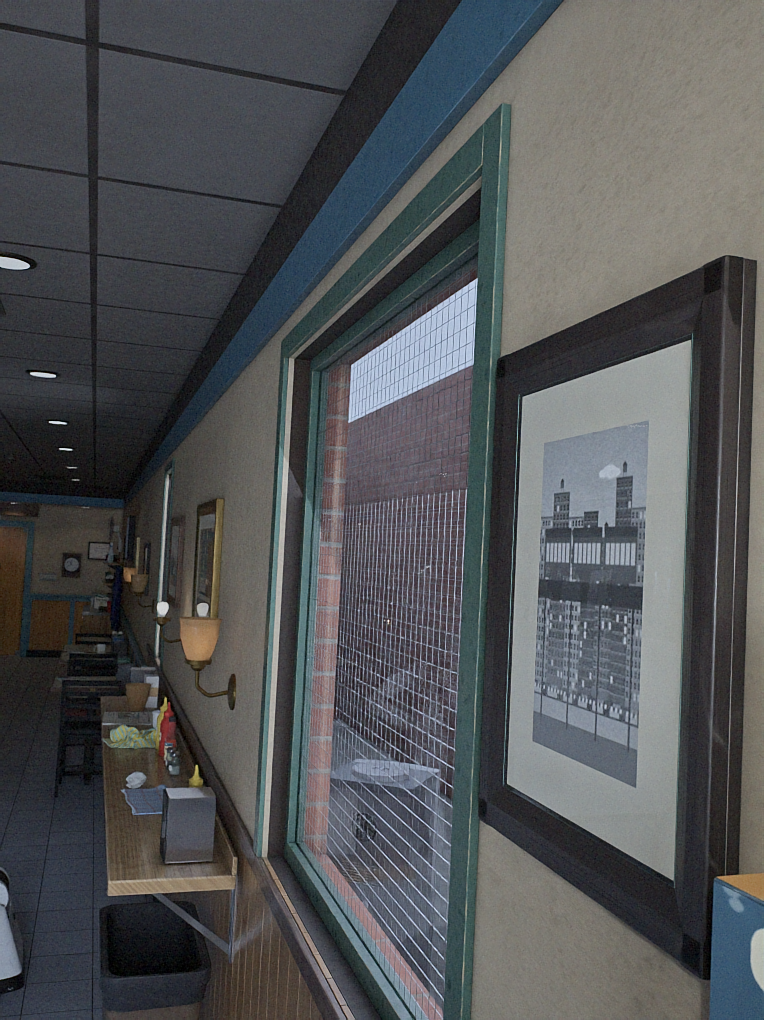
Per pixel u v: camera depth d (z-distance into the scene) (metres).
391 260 1.421
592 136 0.841
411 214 1.302
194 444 4.256
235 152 2.008
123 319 3.554
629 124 0.781
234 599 2.772
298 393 2.177
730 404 0.603
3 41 1.606
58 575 14.888
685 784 0.615
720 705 0.595
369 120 1.546
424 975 1.294
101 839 5.862
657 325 0.679
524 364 0.886
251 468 2.614
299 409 2.177
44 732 9.029
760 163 0.618
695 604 0.614
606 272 0.802
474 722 0.986
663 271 0.719
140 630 7.776
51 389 5.292
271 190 2.210
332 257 1.736
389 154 1.397
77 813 6.397
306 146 1.961
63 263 2.875
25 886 5.006
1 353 4.329
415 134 1.280
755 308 0.611
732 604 0.599
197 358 4.218
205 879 2.320
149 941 2.846
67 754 8.148
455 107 1.137
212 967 2.744
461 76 1.119
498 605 0.914
